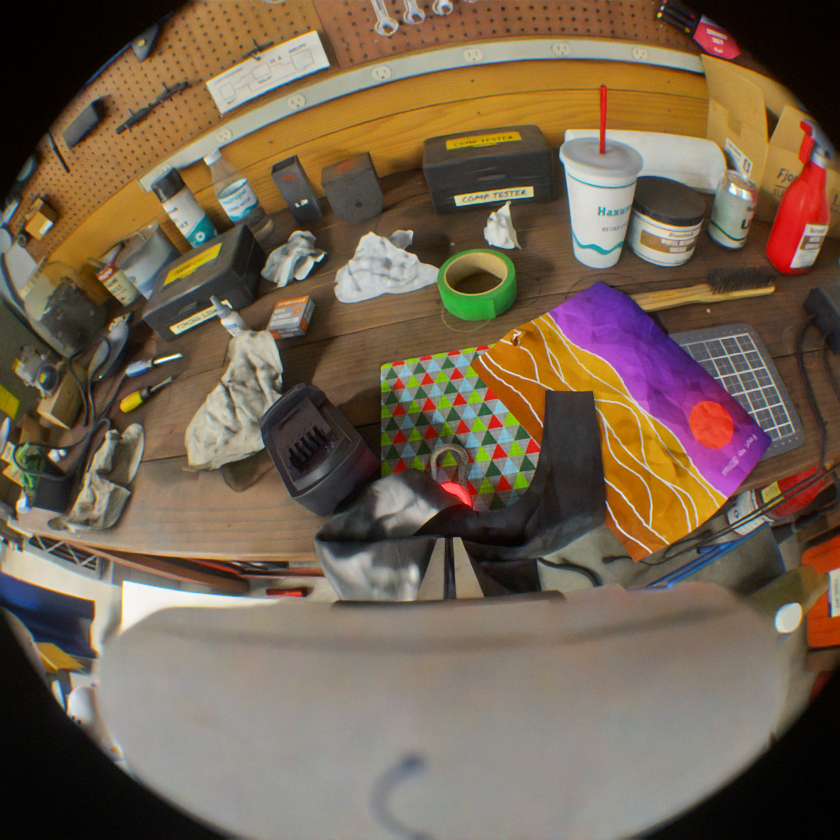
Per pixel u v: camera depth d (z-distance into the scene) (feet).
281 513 1.366
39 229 1.758
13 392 2.527
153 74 1.260
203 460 1.565
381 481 1.247
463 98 1.899
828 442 0.966
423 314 1.668
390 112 1.963
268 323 1.893
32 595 2.990
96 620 4.526
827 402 1.032
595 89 1.777
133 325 2.378
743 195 1.182
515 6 1.287
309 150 2.133
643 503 1.098
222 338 1.941
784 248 1.237
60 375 2.017
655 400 1.240
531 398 1.359
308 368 1.670
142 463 1.667
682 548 3.560
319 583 4.296
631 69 1.575
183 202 1.988
